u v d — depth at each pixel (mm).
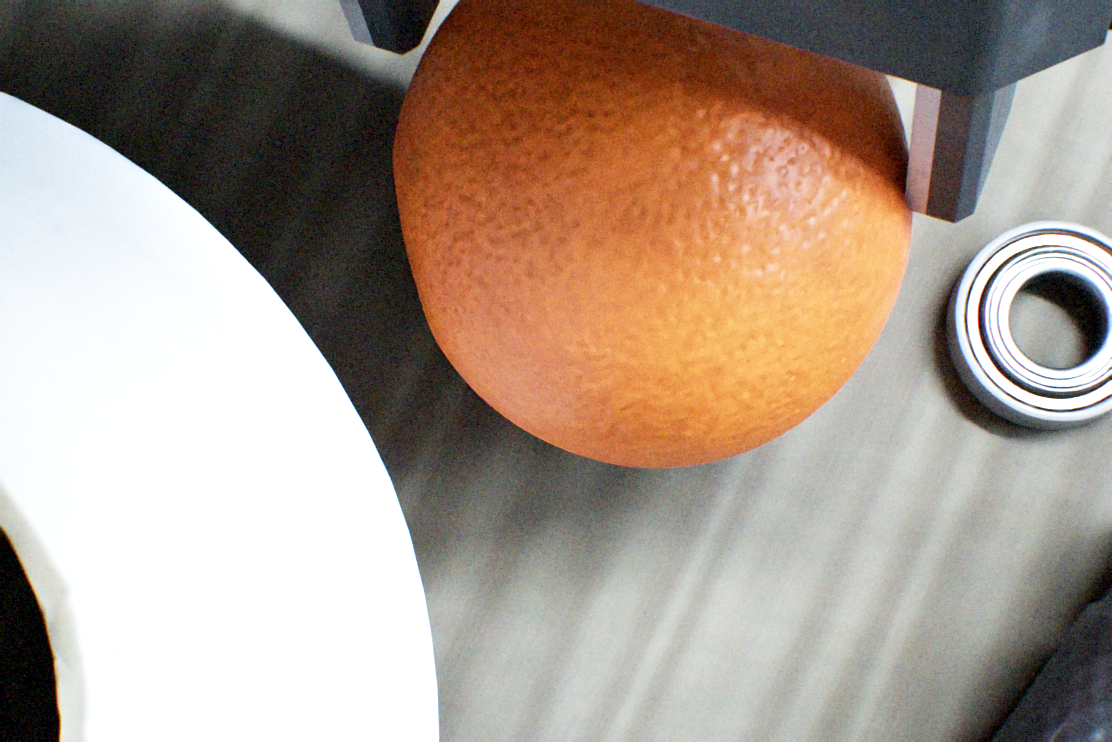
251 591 267
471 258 324
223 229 384
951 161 318
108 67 389
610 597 376
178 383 271
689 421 329
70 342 271
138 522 267
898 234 333
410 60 392
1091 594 380
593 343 320
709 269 315
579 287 317
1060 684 353
